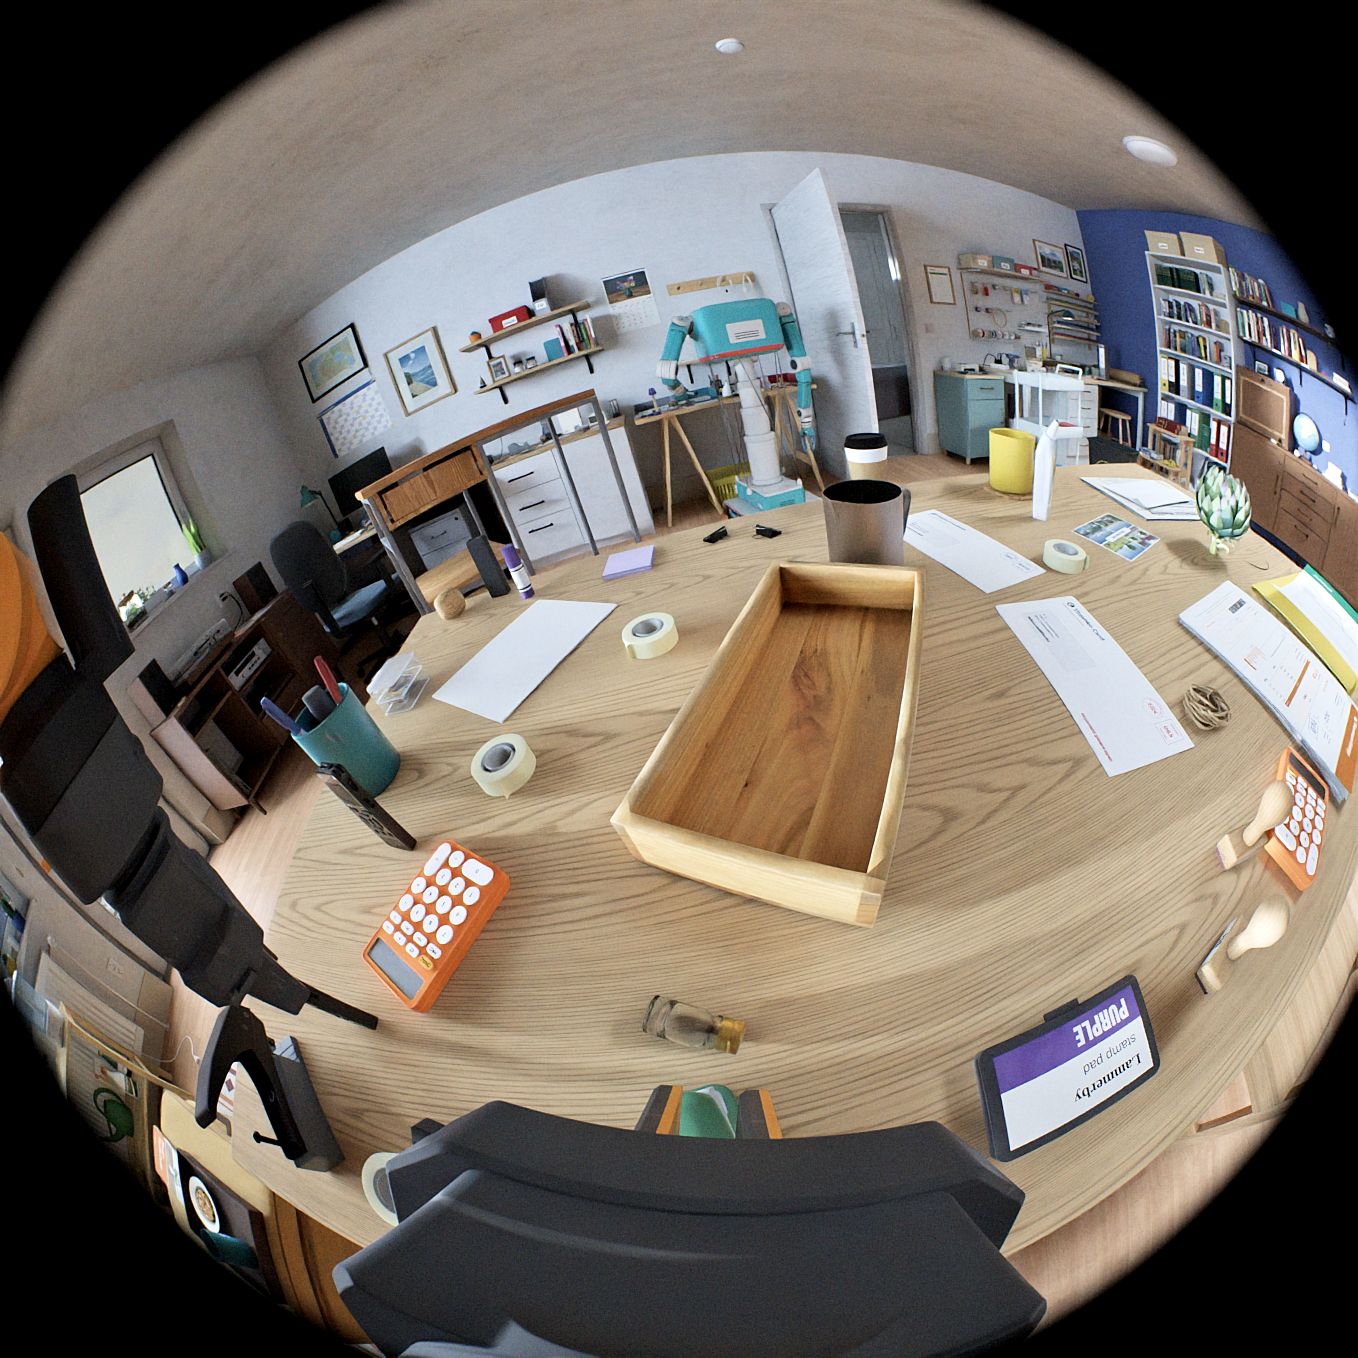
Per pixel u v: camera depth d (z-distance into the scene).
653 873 0.275
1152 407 2.006
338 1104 0.154
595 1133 0.057
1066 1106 0.088
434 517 2.453
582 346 2.349
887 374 2.884
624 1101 0.167
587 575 0.660
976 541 0.486
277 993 0.141
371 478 2.537
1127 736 0.234
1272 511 0.995
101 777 0.070
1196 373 1.227
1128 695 0.258
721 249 2.097
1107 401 2.524
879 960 0.198
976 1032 0.149
